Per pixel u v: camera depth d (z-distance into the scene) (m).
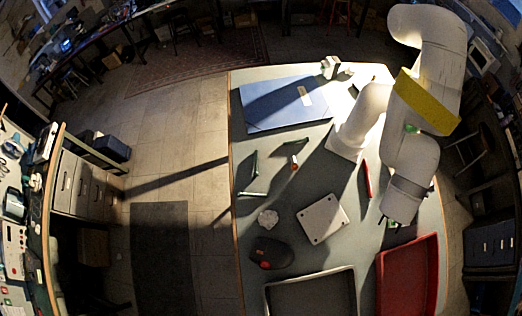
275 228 0.518
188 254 1.174
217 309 1.008
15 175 0.466
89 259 0.932
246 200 0.555
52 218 0.823
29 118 1.939
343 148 0.543
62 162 0.728
